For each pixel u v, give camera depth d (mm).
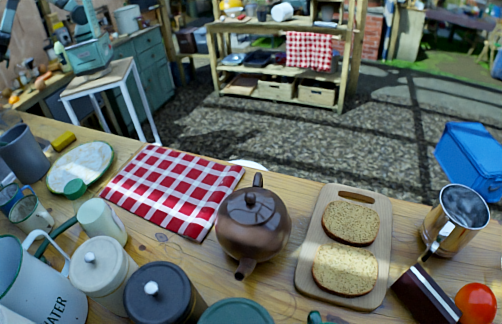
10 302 239
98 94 1805
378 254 429
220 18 2429
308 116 2453
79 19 1158
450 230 349
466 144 1506
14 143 577
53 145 768
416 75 3137
